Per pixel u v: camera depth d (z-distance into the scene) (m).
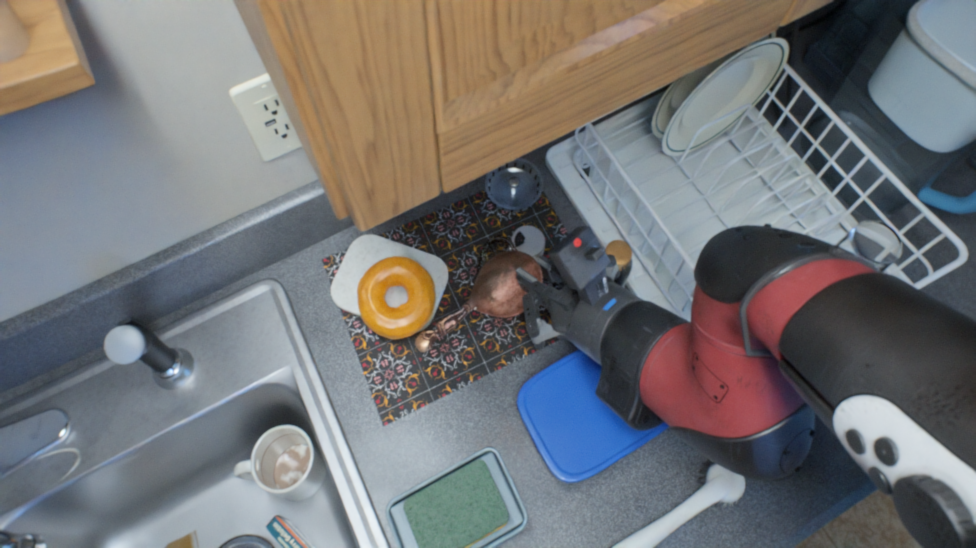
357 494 0.745
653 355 0.548
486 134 0.351
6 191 0.611
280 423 0.916
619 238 0.885
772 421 0.464
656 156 0.944
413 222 0.905
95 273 0.751
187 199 0.734
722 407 0.474
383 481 0.755
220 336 0.831
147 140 0.643
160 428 0.780
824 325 0.340
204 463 0.892
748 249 0.417
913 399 0.289
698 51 0.399
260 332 0.833
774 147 0.860
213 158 0.705
